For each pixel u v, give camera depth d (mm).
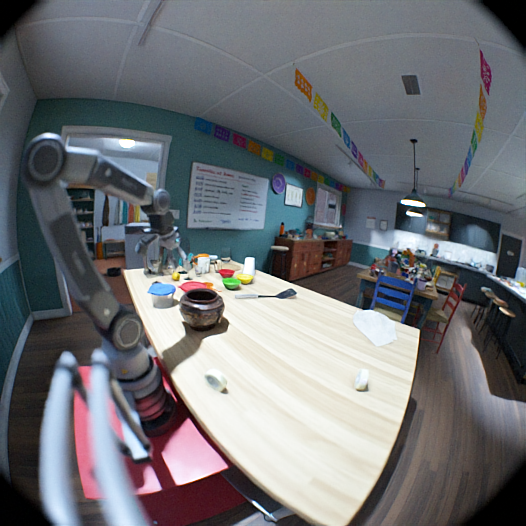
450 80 542
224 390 396
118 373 315
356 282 4283
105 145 2797
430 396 965
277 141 3053
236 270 1385
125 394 305
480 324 1907
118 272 3091
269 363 512
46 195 158
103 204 3837
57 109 923
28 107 548
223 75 1310
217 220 2887
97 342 1370
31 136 801
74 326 1442
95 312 266
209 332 634
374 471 164
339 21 523
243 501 422
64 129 1096
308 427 301
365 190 5575
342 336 664
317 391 407
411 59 593
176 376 411
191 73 1235
